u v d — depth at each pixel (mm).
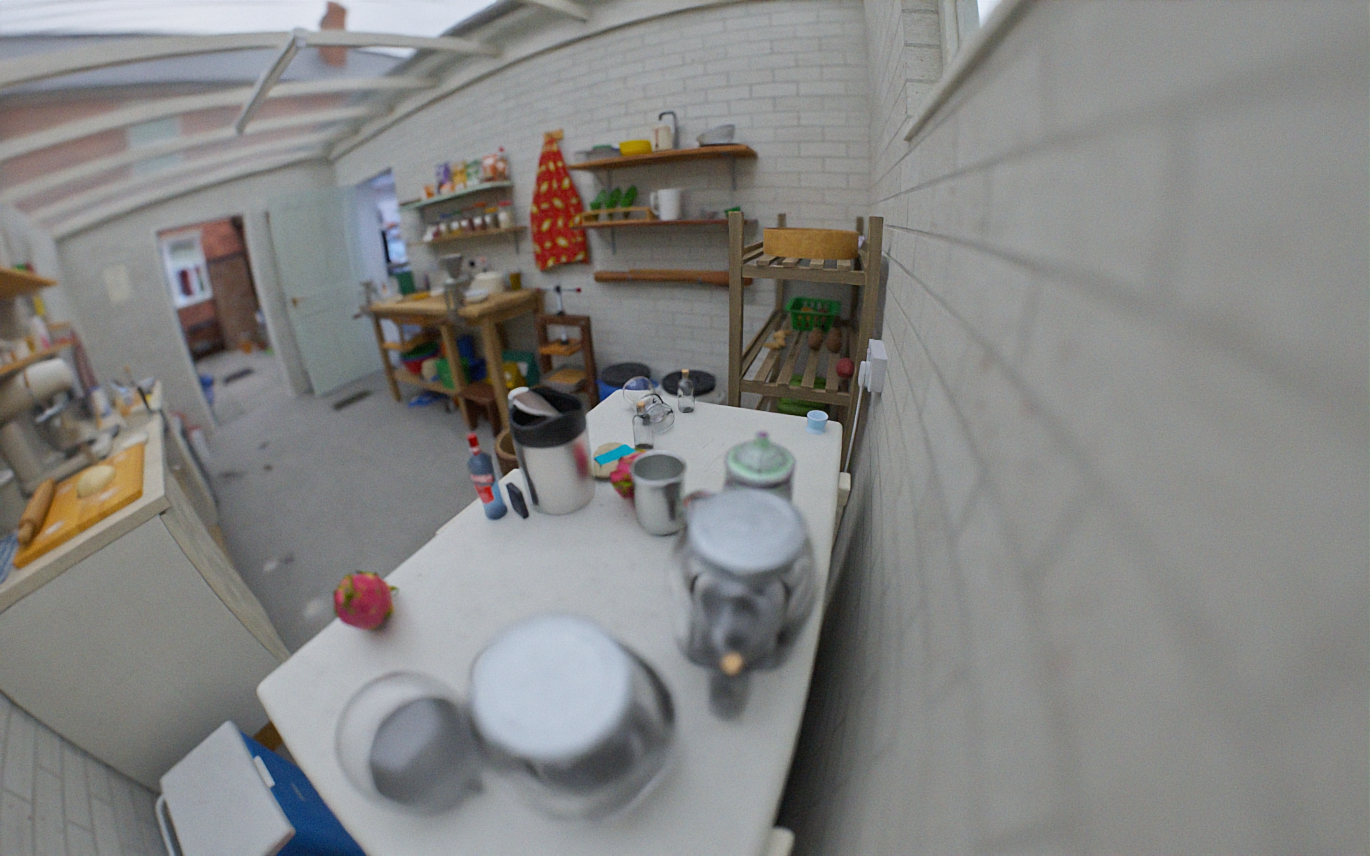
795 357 1310
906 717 227
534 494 597
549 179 2109
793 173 1690
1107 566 90
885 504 582
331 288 3083
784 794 586
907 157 620
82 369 995
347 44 1129
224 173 2060
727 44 1541
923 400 452
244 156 1867
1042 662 108
